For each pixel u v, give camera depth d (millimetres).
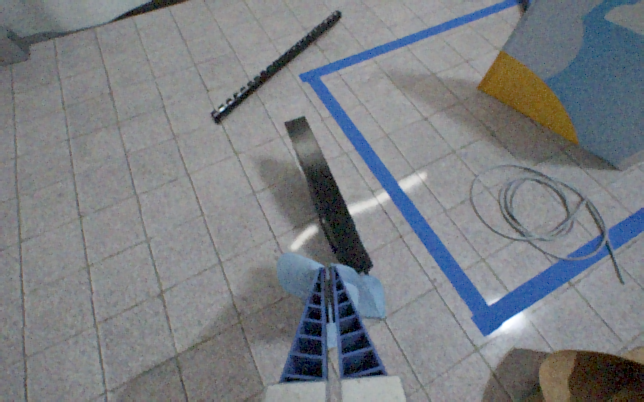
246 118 371
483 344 254
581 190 323
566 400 232
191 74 408
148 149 349
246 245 295
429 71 410
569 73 306
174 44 437
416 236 299
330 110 377
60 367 247
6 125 367
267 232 301
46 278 280
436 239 297
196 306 269
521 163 339
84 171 336
